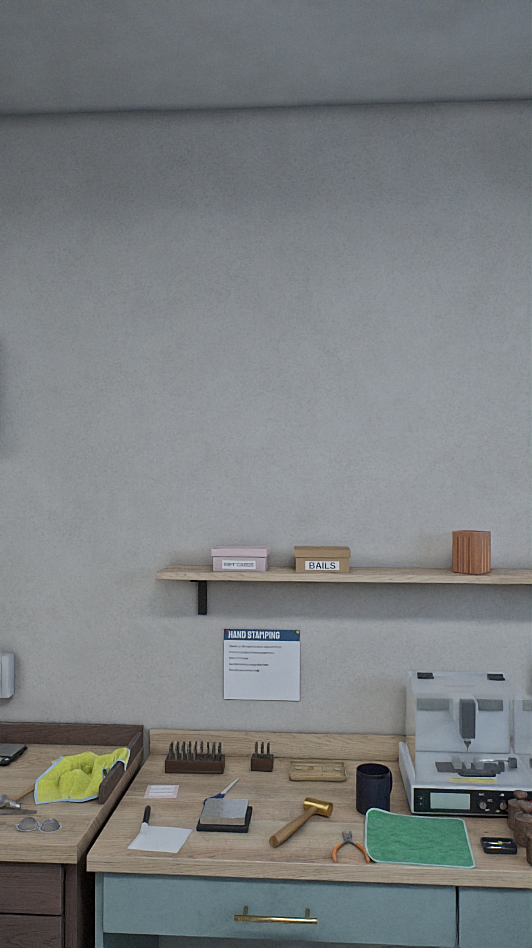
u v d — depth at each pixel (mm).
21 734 2219
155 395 2214
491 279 2151
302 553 2044
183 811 1822
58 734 2212
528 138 2146
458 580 1986
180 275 2211
